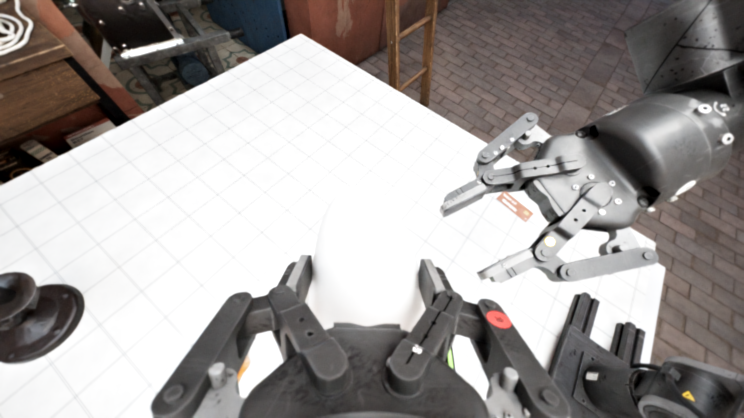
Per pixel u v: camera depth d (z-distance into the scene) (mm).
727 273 1470
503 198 636
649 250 172
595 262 176
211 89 710
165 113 654
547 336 494
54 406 378
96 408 381
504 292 526
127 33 1131
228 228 530
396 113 741
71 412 377
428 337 106
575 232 178
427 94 1772
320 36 1570
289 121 685
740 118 169
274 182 592
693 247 1528
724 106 171
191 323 444
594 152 196
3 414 369
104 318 435
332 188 600
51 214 507
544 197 199
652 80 196
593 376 412
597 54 2472
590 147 198
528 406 91
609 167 191
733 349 1269
